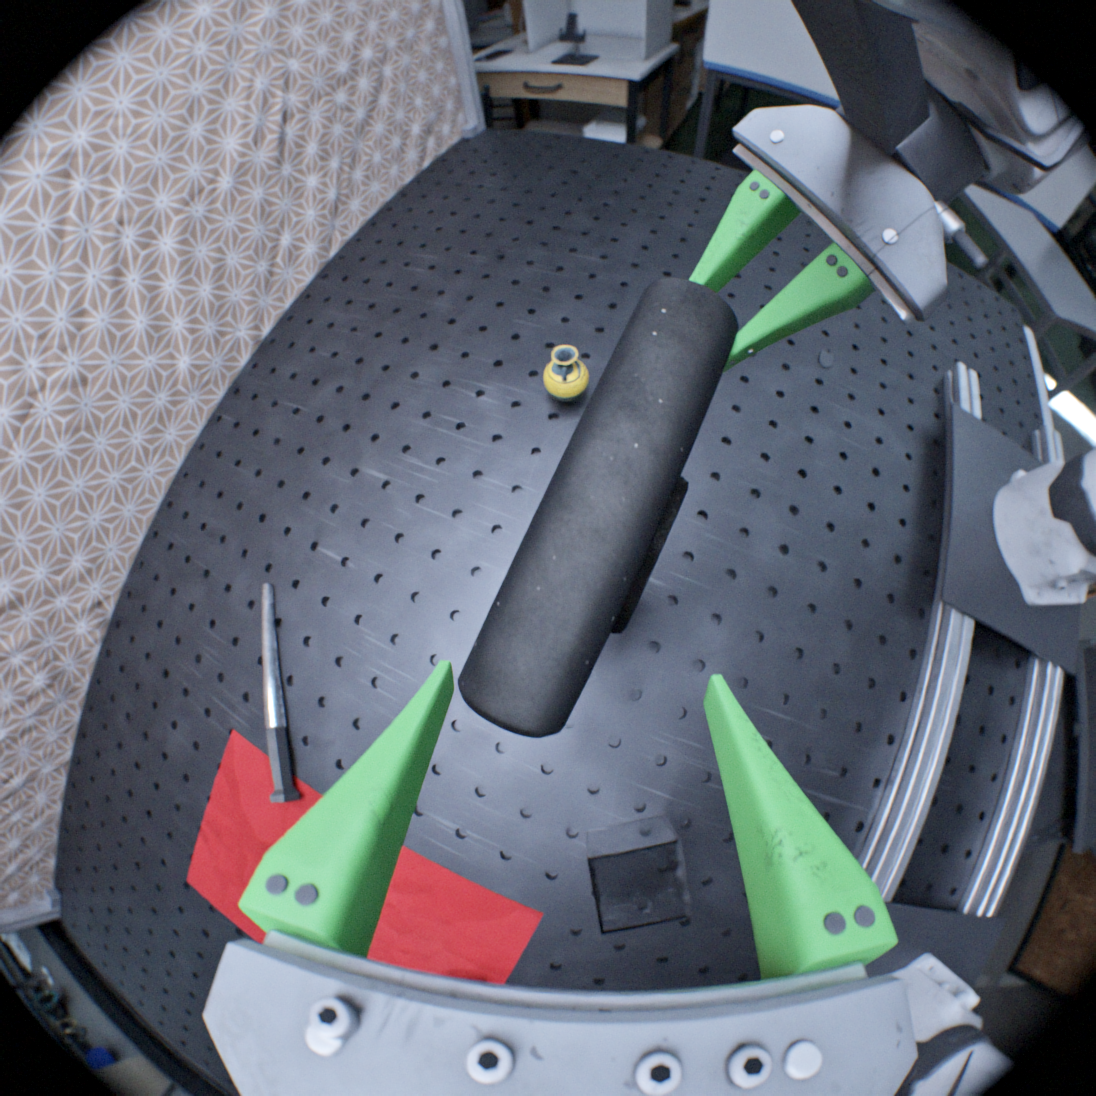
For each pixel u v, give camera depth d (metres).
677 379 0.152
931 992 0.218
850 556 0.445
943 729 0.348
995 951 0.772
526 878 0.383
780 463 0.481
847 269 0.123
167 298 0.411
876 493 0.462
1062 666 0.335
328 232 0.607
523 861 0.389
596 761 0.412
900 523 0.461
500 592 0.163
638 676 0.431
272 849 0.065
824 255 0.128
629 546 0.154
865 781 0.379
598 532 0.150
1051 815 0.806
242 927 0.370
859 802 0.373
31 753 0.361
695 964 0.341
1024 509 0.348
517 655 0.149
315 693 0.447
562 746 0.418
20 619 0.338
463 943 0.365
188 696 0.454
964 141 0.069
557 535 0.152
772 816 0.077
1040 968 0.590
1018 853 0.287
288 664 0.458
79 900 0.367
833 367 0.513
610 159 0.678
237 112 0.332
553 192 0.649
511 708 0.148
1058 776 0.841
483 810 0.405
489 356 0.547
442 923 0.372
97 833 0.403
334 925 0.056
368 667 0.452
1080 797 0.626
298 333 0.596
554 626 0.148
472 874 0.387
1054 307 0.500
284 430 0.545
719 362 0.161
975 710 0.381
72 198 0.219
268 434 0.546
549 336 0.550
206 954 0.356
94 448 0.398
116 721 0.450
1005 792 0.338
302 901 0.056
